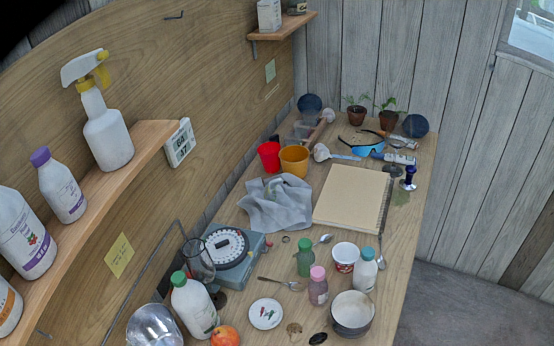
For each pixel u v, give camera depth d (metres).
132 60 0.503
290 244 1.025
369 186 1.101
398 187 1.127
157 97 0.629
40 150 0.371
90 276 0.650
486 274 1.984
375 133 1.227
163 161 0.752
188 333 0.910
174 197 0.852
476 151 1.335
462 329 1.896
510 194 1.454
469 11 0.802
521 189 1.404
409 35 0.975
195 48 0.654
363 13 0.941
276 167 1.136
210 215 1.099
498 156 1.309
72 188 0.444
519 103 1.052
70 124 0.448
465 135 1.287
